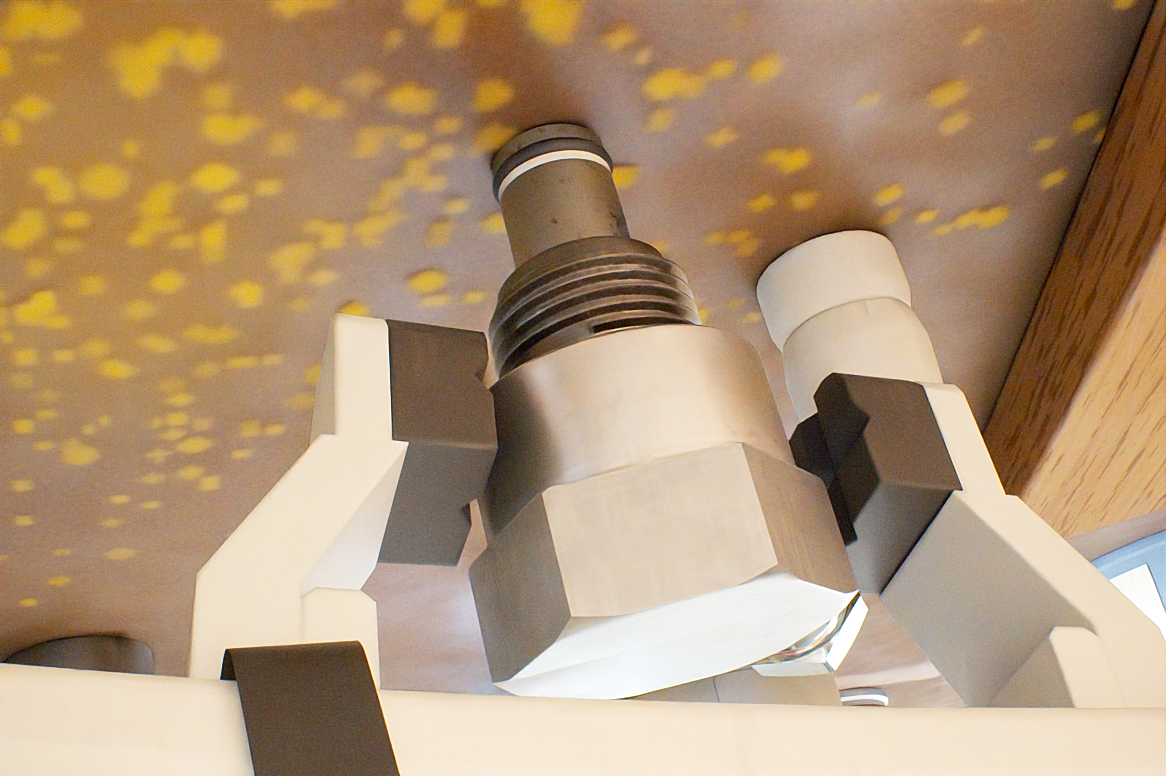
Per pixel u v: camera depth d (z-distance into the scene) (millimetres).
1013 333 237
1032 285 221
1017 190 192
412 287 176
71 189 142
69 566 229
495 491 132
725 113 159
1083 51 164
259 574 104
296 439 207
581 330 137
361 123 145
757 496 123
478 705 94
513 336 141
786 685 344
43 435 187
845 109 164
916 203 188
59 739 82
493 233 170
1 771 79
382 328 129
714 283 195
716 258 189
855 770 98
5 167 136
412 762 88
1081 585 130
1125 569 398
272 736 86
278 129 143
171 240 155
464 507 130
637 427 126
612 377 128
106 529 220
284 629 102
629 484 124
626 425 126
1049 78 168
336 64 136
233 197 150
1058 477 253
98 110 133
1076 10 156
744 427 130
